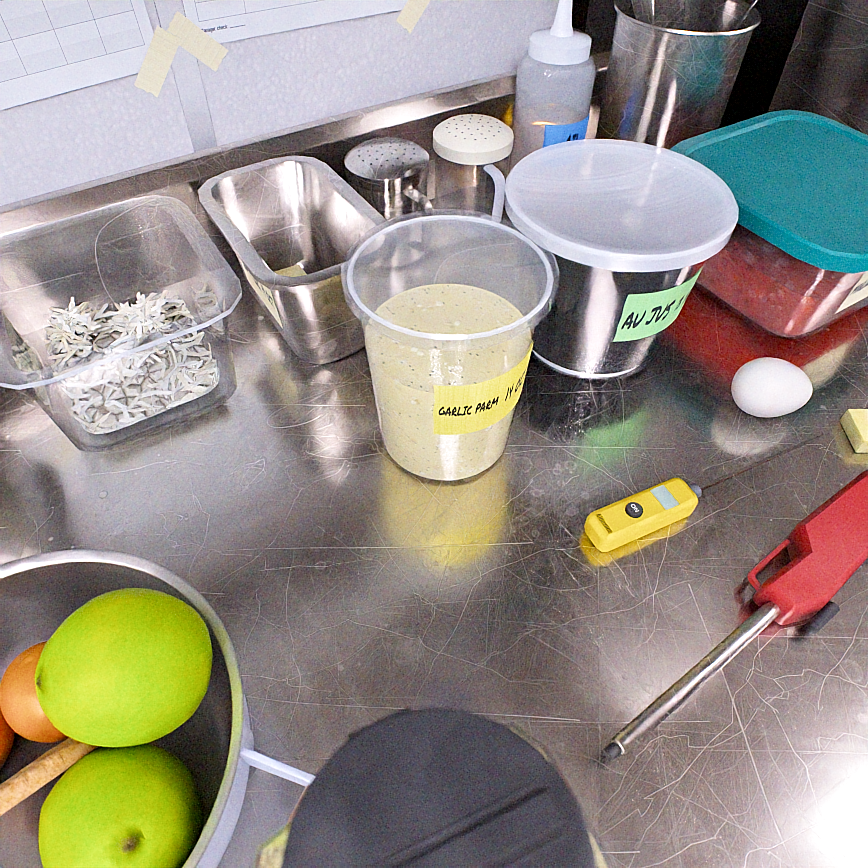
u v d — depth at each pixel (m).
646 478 0.446
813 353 0.528
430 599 0.389
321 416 0.485
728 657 0.349
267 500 0.436
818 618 0.361
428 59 0.636
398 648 0.369
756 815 0.313
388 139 0.570
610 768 0.328
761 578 0.396
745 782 0.323
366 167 0.538
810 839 0.306
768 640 0.371
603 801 0.318
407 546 0.413
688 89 0.574
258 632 0.376
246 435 0.473
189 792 0.273
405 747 0.143
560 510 0.430
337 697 0.352
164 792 0.261
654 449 0.463
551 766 0.141
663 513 0.407
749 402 0.462
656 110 0.594
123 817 0.248
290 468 0.453
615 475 0.448
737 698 0.350
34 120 0.495
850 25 0.594
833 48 0.615
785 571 0.374
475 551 0.410
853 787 0.320
